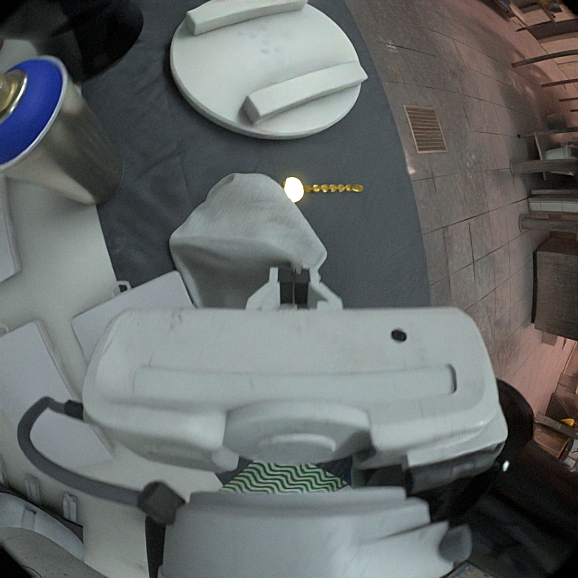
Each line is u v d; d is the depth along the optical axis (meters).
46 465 0.053
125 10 0.151
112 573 0.274
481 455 0.089
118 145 0.234
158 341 0.124
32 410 0.083
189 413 0.088
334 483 0.407
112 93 0.217
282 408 0.088
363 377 0.115
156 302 0.256
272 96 0.239
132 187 0.248
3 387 0.190
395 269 0.378
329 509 0.052
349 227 0.342
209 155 0.272
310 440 0.095
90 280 0.246
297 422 0.093
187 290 0.277
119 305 0.243
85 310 0.247
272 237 0.307
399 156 0.356
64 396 0.227
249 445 0.104
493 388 0.102
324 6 0.278
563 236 2.480
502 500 0.115
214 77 0.238
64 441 0.227
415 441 0.090
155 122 0.244
